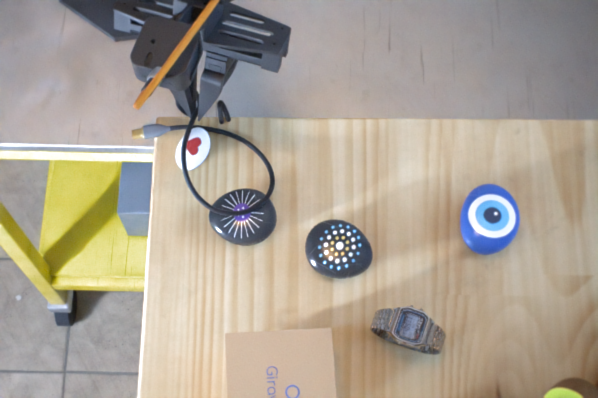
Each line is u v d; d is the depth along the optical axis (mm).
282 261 928
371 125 972
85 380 1710
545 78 1058
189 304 917
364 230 935
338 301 913
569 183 943
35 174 1847
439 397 879
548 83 1056
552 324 897
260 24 853
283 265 927
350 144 966
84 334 1738
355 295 914
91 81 1080
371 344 897
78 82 1080
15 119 1068
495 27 1082
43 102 1073
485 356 889
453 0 1096
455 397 878
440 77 1064
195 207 950
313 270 924
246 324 909
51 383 1710
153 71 757
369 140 967
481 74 1063
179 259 933
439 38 1080
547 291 907
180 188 958
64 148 1059
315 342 852
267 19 859
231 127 978
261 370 846
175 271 929
